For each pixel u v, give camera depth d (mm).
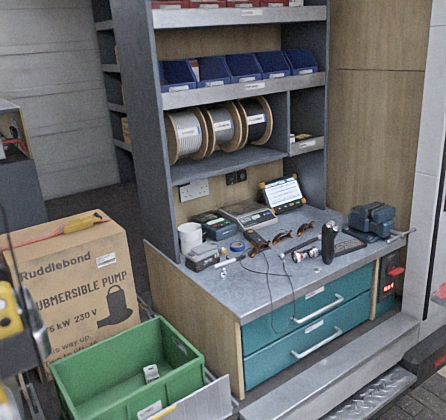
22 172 2151
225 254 1641
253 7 1488
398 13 1584
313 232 1783
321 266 1520
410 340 1744
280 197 1997
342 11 1784
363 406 1579
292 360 1535
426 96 1476
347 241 1645
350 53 1805
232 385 1446
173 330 1472
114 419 1199
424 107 1492
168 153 1590
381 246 1631
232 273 1514
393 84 1676
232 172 1977
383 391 1638
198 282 1472
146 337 1541
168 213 1538
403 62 1618
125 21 1419
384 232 1634
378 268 1687
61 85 3288
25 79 3142
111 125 3555
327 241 1478
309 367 1546
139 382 1521
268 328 1412
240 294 1387
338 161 2018
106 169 3681
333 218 1903
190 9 1358
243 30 1806
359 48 1762
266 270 1518
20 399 1467
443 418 1992
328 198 2137
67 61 3272
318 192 1986
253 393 1450
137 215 3026
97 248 1532
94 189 3645
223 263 1558
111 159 3676
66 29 3207
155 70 1346
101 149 3608
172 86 1425
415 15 1533
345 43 1813
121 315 1665
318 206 2011
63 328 1541
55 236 1569
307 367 1547
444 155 1492
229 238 1780
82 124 3457
